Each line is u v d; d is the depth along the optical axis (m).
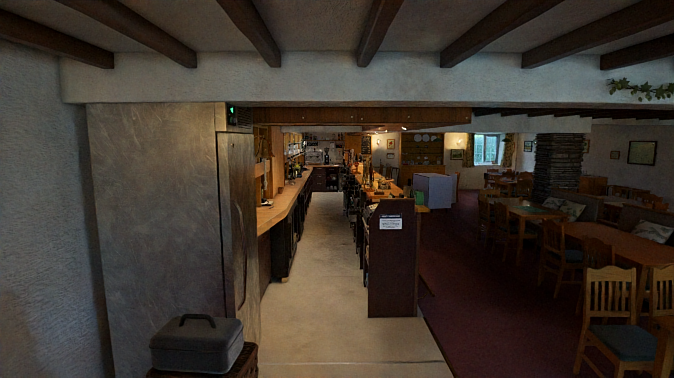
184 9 1.188
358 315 3.433
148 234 1.954
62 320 1.787
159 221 1.944
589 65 1.806
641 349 2.061
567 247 4.702
